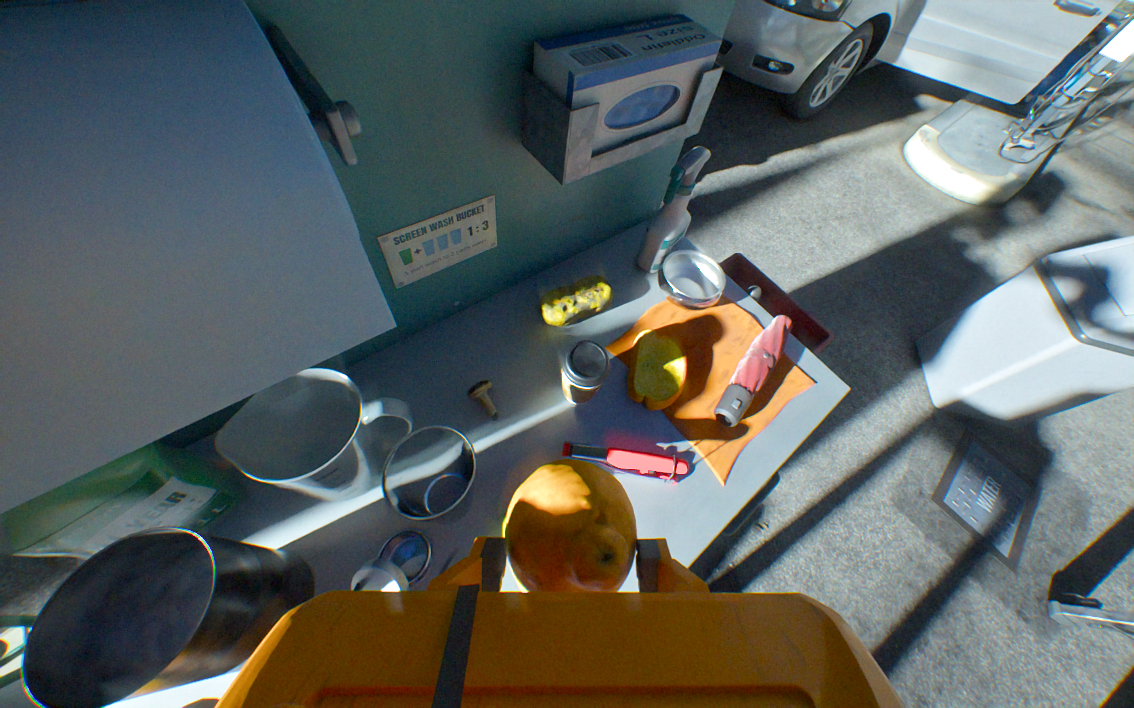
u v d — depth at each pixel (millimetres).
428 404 600
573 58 418
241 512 494
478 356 655
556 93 435
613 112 483
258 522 491
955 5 2769
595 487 212
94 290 188
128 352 217
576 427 614
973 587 1435
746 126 2992
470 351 658
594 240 811
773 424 665
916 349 2018
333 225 240
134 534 315
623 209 798
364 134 390
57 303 183
